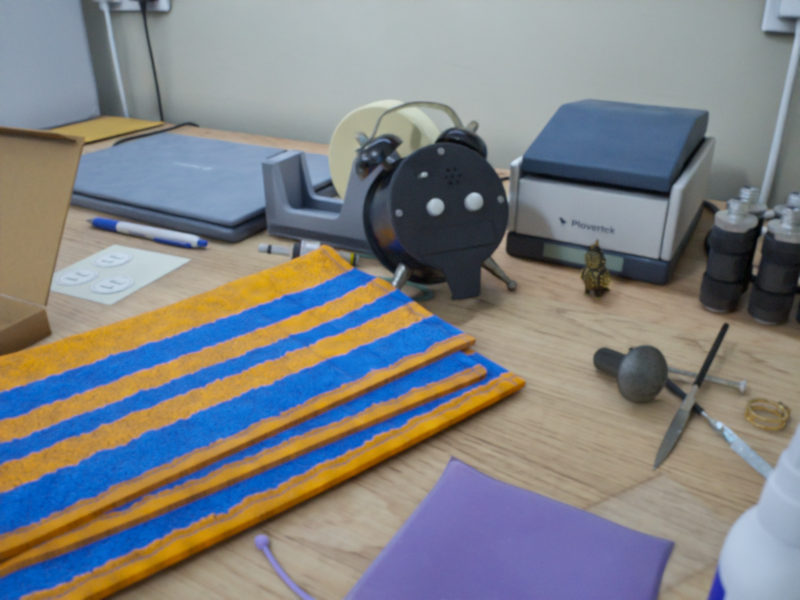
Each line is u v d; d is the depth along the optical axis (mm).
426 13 756
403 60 794
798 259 406
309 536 276
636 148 482
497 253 541
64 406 332
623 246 485
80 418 323
